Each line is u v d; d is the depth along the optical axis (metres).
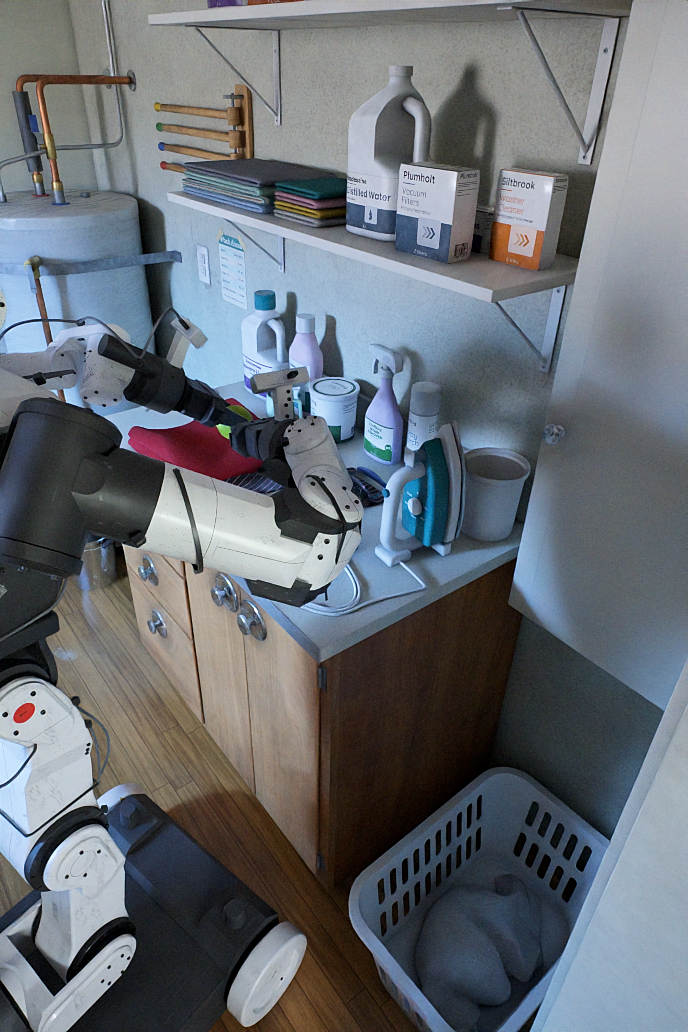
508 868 1.733
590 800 1.579
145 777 1.940
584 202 1.120
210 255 2.163
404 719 1.432
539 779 1.703
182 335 1.126
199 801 1.880
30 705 0.897
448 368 1.490
